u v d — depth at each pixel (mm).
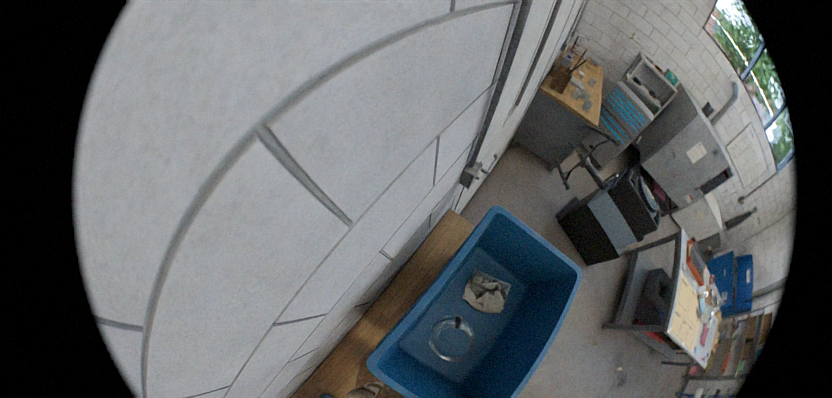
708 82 752
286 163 130
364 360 644
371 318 798
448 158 482
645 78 1667
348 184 208
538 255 620
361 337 755
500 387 412
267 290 164
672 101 1394
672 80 1228
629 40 1476
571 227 1832
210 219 80
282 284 186
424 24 154
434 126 307
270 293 171
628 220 1166
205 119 55
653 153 1693
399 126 226
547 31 621
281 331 228
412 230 617
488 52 292
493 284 709
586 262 1781
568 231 1895
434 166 445
